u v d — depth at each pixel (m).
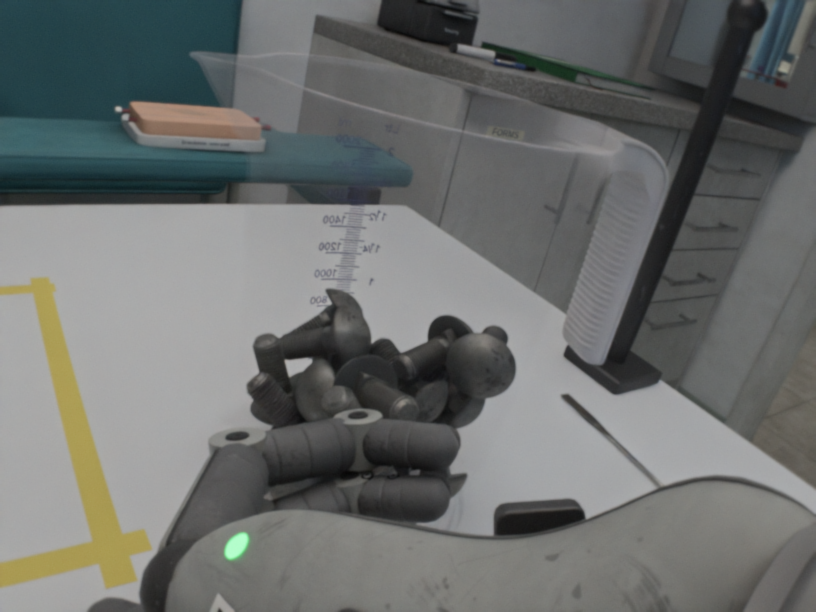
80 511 0.287
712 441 0.465
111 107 1.105
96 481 0.306
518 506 0.101
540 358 0.525
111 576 0.261
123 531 0.284
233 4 1.153
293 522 0.101
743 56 0.413
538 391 0.477
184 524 0.126
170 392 0.382
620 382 0.492
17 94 1.016
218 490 0.141
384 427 0.187
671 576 0.069
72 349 0.397
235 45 1.191
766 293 1.691
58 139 0.637
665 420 0.478
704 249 1.617
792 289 1.630
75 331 0.415
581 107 1.084
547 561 0.080
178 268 0.529
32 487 0.292
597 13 1.779
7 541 0.262
